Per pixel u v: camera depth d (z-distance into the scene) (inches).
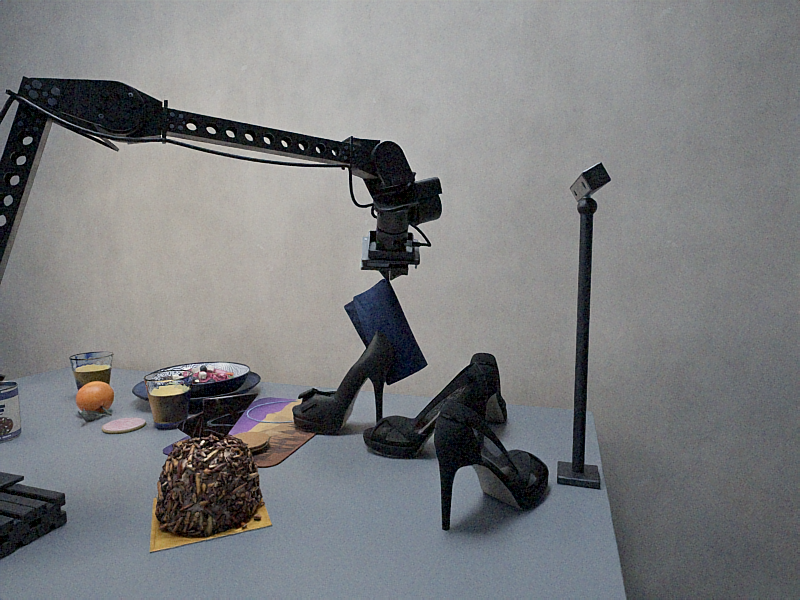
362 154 32.48
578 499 27.65
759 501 41.56
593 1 41.70
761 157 39.18
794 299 39.43
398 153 32.87
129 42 56.29
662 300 42.31
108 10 56.74
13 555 22.72
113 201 59.19
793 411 40.19
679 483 43.30
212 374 47.38
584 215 28.38
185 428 25.92
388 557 22.48
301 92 50.51
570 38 42.50
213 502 24.06
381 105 48.11
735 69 39.14
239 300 55.18
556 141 43.64
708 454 42.39
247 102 52.49
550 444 35.51
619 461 44.64
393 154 32.73
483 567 21.74
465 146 46.06
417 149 47.46
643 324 42.94
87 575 21.30
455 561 22.17
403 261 35.61
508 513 26.21
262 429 38.38
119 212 59.08
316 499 27.76
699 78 39.93
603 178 25.17
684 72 40.21
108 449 34.89
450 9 45.28
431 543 23.54
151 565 21.96
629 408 43.95
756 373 40.72
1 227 24.77
